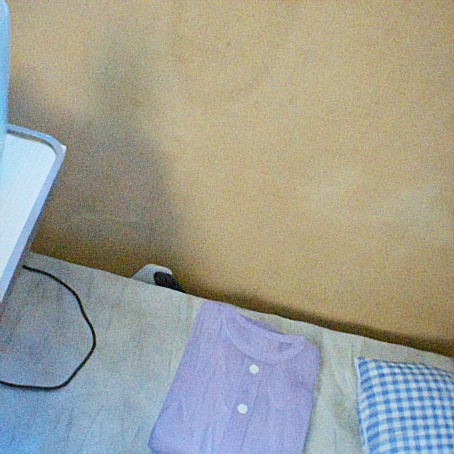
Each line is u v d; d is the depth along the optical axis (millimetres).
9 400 767
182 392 807
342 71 781
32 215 517
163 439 753
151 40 773
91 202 988
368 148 864
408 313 1118
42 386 796
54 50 793
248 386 836
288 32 749
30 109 865
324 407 904
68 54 796
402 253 1007
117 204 986
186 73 805
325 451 850
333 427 883
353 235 988
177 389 809
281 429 805
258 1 723
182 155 904
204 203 968
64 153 596
